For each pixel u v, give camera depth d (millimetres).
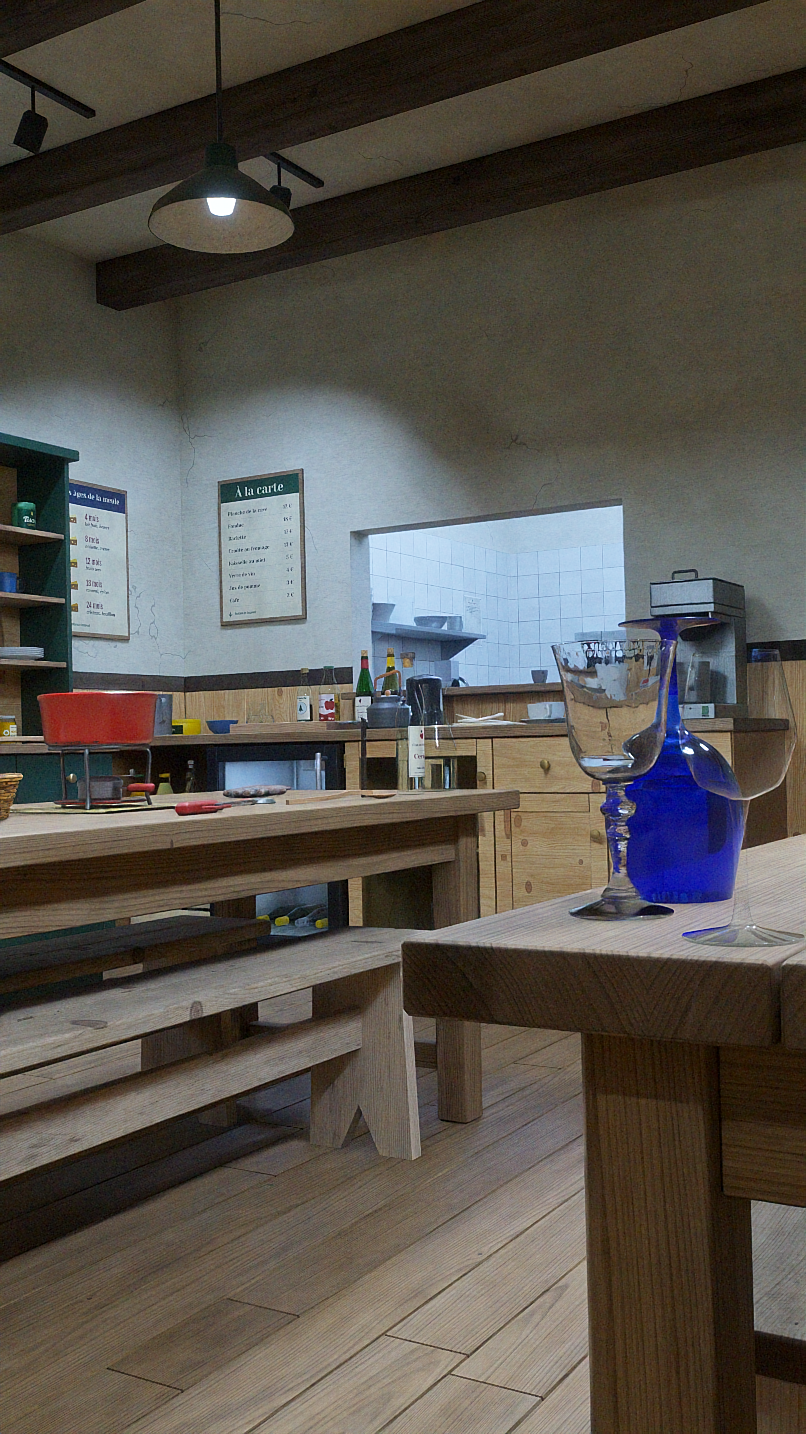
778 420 4676
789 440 4657
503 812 4549
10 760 4557
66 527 5074
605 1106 797
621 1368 792
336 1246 2325
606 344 5005
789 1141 756
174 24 3799
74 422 5504
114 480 5696
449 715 5347
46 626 5123
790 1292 993
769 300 4693
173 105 4276
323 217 5036
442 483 5364
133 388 5813
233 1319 2038
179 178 4421
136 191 4516
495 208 4730
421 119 4412
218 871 2339
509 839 4537
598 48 3654
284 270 5763
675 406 4868
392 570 7607
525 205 4710
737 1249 802
